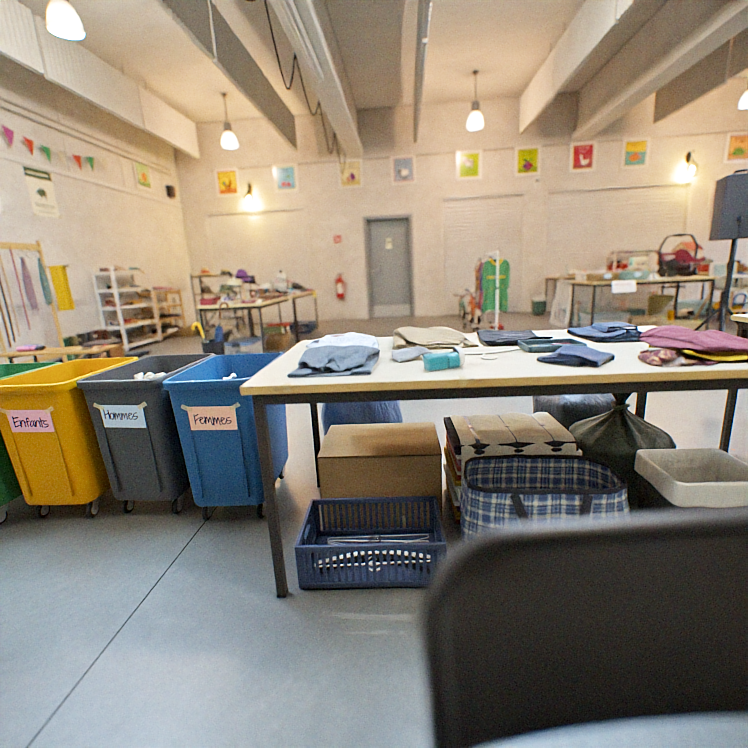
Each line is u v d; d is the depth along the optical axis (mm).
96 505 1928
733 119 7923
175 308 8512
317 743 949
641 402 1897
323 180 8694
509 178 8439
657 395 3194
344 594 1384
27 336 5235
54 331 5639
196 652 1197
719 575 434
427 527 1668
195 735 979
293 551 1612
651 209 8421
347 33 5648
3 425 1767
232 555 1608
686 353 1220
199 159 8765
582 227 8595
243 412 1660
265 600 1376
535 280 8879
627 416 1687
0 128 4971
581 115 7901
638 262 6082
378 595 1372
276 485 2127
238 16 5157
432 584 404
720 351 1174
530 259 8784
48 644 1250
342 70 6393
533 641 413
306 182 8727
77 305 6049
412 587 1398
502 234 8732
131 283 7261
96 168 6517
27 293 4958
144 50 5802
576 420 2024
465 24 5583
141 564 1584
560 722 398
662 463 1458
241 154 8684
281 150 8611
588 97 7585
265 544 1663
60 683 1125
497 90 7755
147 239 7756
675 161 8160
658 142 8102
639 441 1600
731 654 416
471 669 395
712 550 440
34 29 4634
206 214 9018
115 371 1954
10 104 5109
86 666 1171
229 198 8912
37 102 5492
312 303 9333
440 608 395
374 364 1362
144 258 7648
